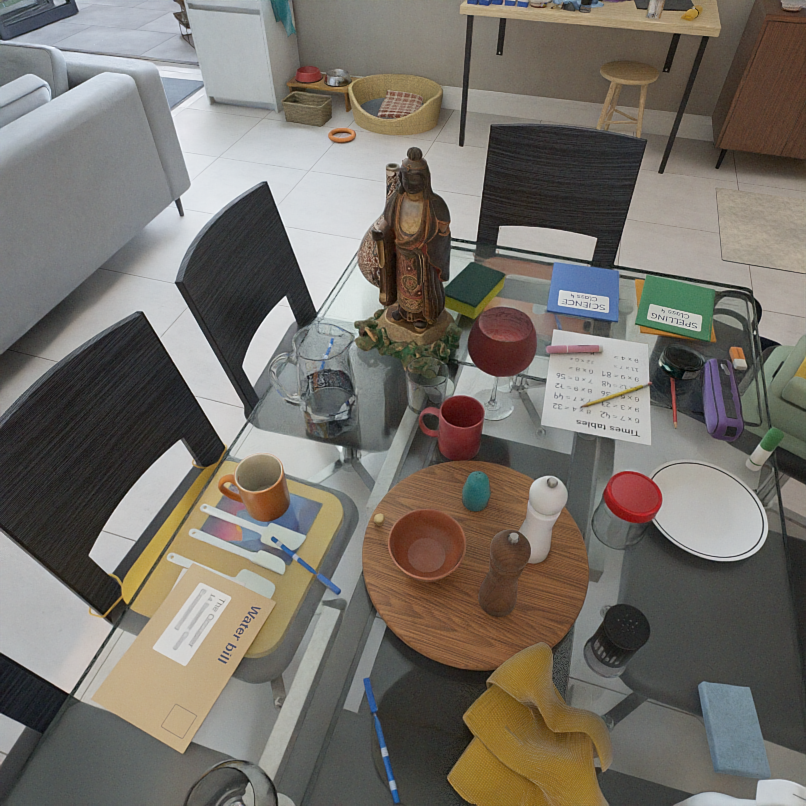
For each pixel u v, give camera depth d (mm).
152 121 2659
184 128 3857
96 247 2500
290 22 3689
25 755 1024
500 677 780
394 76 3951
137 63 2573
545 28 3551
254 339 2453
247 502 969
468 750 762
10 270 2131
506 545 740
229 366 1416
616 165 1764
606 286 1448
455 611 866
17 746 1033
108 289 2689
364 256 1367
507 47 3687
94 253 2498
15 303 2179
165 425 1302
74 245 2386
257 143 3701
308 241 2948
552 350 1280
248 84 3920
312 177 3397
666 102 3636
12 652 1596
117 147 2482
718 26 2830
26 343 2443
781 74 2986
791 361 1528
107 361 1150
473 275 1421
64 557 1090
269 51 3734
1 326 2147
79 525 1132
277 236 1618
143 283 2718
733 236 2955
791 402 1426
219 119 3951
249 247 1538
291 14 3885
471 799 723
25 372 2327
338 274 2759
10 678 966
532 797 725
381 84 3977
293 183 3350
